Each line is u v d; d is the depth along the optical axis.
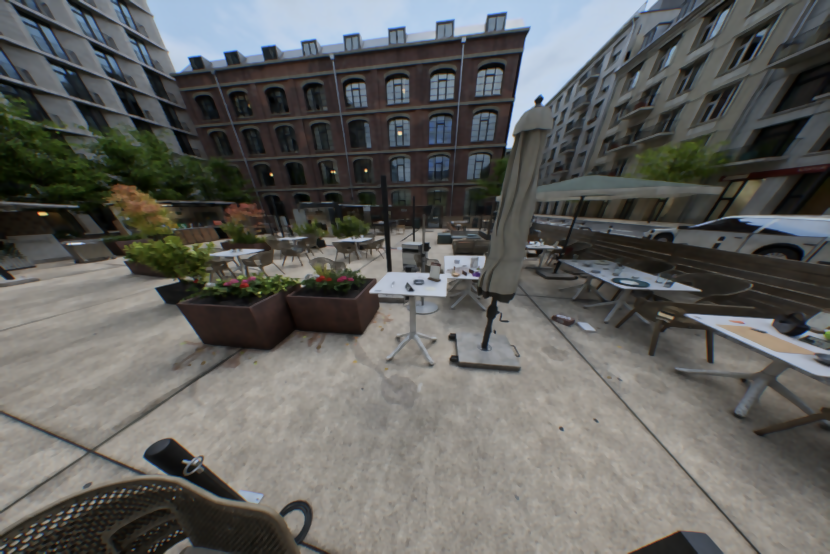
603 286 4.073
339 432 1.479
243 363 2.169
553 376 1.935
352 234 8.001
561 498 1.125
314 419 1.574
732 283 2.493
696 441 1.385
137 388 1.881
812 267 2.090
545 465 1.270
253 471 1.265
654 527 1.019
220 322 2.225
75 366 2.168
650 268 3.385
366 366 2.098
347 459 1.318
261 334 2.230
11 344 2.558
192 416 1.614
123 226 9.926
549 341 2.439
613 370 1.993
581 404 1.657
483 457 1.316
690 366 2.026
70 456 1.361
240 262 5.067
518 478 1.211
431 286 1.790
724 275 2.730
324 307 2.464
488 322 2.071
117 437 1.471
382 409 1.644
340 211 13.280
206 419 1.589
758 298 2.431
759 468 1.238
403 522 1.049
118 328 2.874
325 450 1.370
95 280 4.985
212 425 1.543
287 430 1.499
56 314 3.311
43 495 1.173
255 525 0.544
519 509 1.087
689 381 1.855
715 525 1.022
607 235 4.683
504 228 1.552
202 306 2.138
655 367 2.021
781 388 1.533
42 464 1.319
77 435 1.489
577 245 5.229
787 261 2.242
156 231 4.729
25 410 1.687
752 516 1.049
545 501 1.115
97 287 4.504
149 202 4.832
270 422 1.558
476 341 2.352
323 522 1.054
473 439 1.420
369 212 16.878
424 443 1.401
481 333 2.501
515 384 1.855
